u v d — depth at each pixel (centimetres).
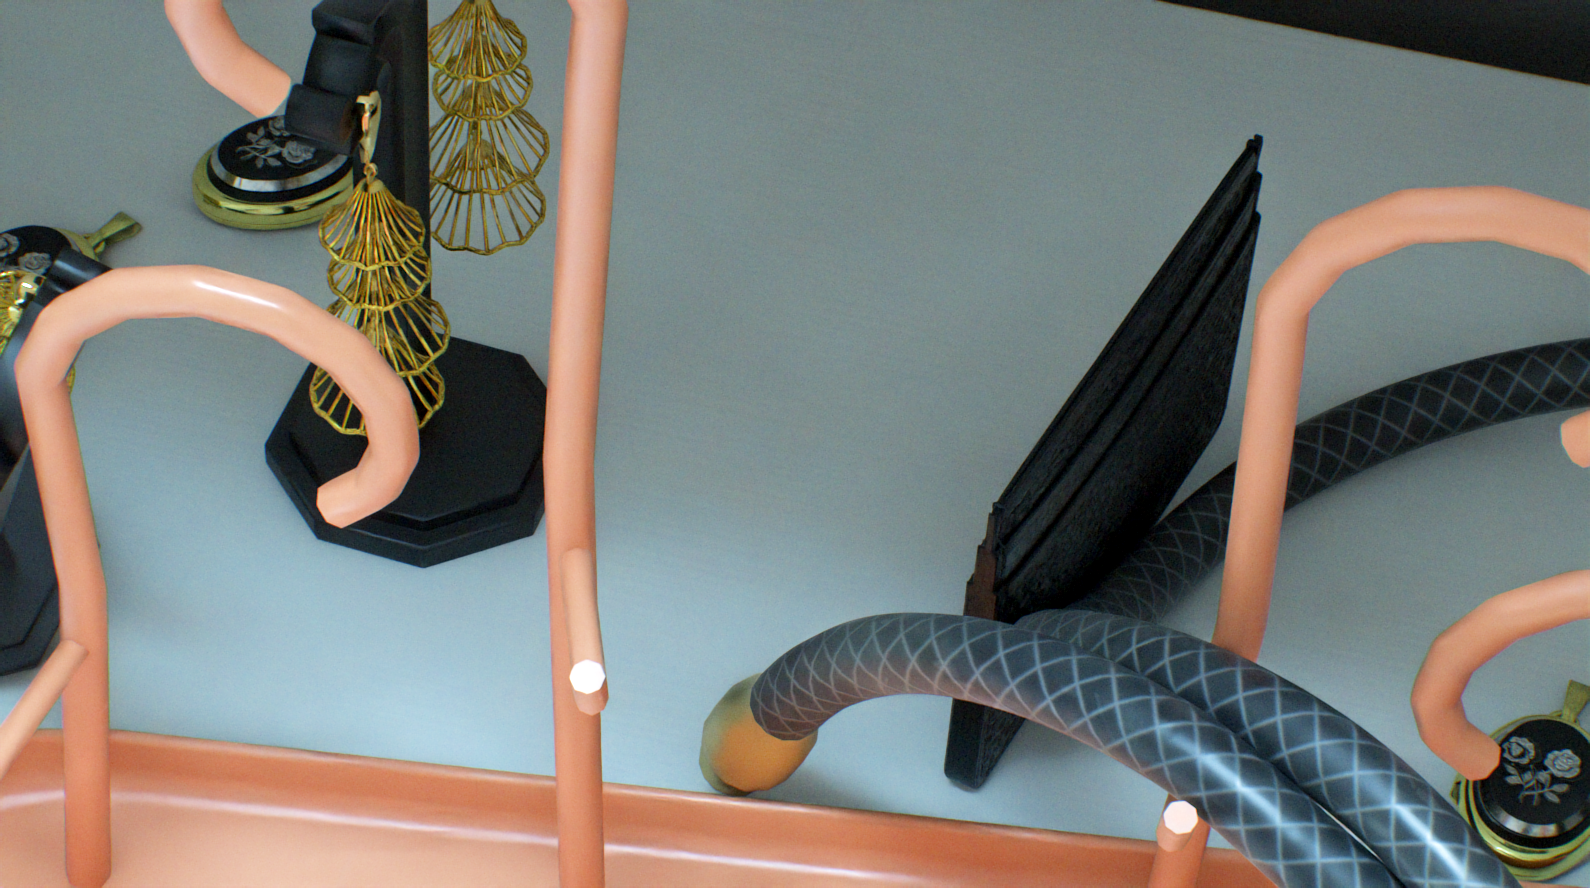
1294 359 59.5
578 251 59.2
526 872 71.8
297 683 74.7
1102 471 72.7
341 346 60.5
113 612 75.5
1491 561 78.0
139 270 60.6
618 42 56.5
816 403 79.7
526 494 77.2
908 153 84.3
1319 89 86.1
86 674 67.0
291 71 84.9
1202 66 86.4
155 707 74.2
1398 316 82.0
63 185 82.5
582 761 67.4
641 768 73.8
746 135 84.4
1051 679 63.2
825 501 78.1
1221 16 87.4
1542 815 72.8
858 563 77.2
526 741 74.1
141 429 78.4
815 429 79.3
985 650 64.1
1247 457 61.1
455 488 76.8
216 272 60.3
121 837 71.8
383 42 69.4
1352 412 78.4
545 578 76.6
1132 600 74.1
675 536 77.4
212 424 78.6
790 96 85.2
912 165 84.1
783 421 79.4
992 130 84.8
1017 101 85.4
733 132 84.4
